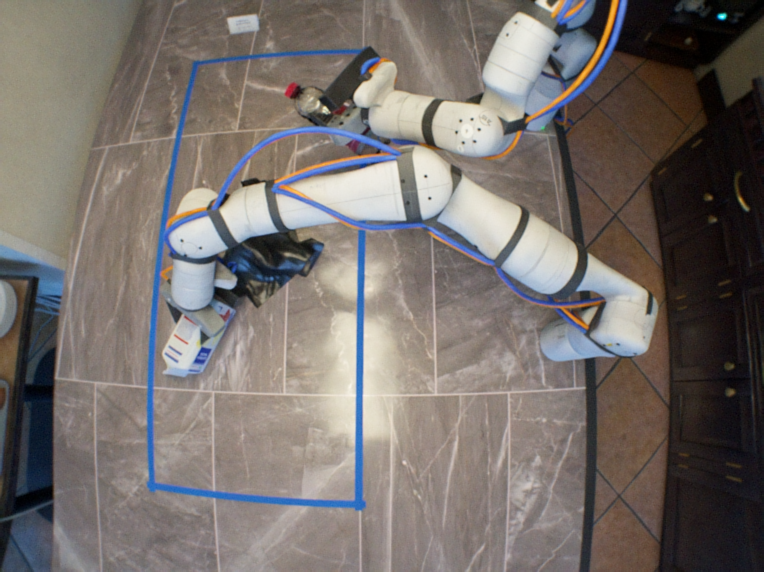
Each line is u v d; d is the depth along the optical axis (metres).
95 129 1.120
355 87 0.582
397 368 0.889
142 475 0.830
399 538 0.814
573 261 0.551
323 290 0.922
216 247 0.560
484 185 0.977
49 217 0.962
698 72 1.953
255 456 0.847
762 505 0.996
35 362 1.601
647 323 0.579
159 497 0.821
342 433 0.860
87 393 0.865
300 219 0.537
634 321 0.580
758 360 1.060
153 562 0.786
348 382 0.882
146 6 1.119
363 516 0.824
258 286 0.920
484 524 0.820
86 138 1.082
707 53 1.822
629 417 1.583
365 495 0.834
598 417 1.584
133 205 0.962
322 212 0.525
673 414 1.489
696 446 1.308
